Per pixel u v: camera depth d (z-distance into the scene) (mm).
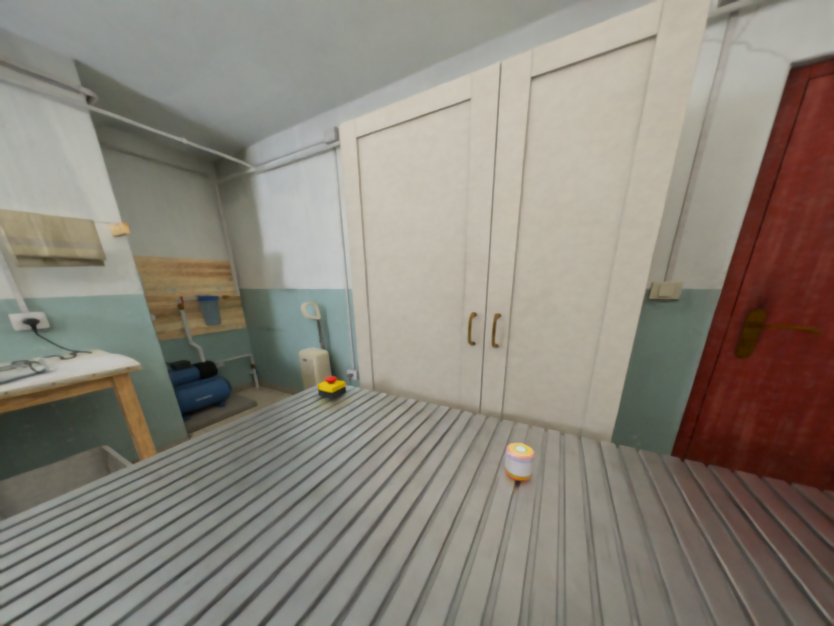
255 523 453
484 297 838
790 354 913
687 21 514
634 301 663
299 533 434
